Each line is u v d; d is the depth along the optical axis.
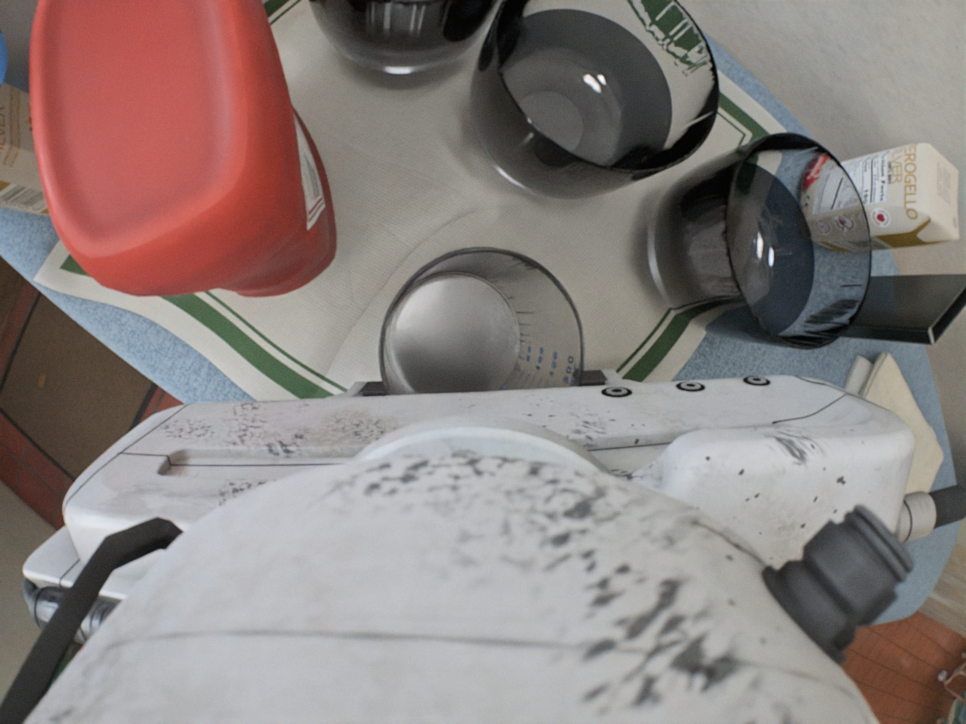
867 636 1.531
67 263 0.207
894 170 0.189
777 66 0.281
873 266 0.291
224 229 0.077
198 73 0.070
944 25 0.155
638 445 0.110
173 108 0.069
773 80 0.297
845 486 0.075
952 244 0.291
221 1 0.068
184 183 0.072
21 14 0.123
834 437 0.077
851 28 0.209
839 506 0.076
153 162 0.070
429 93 0.233
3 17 0.115
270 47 0.081
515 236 0.247
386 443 0.084
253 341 0.229
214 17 0.068
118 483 0.092
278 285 0.165
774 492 0.075
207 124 0.071
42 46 0.060
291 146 0.088
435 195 0.238
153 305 0.219
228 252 0.083
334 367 0.238
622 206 0.255
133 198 0.070
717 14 0.273
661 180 0.257
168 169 0.071
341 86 0.225
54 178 0.065
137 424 1.026
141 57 0.067
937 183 0.173
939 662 1.743
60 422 0.982
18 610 0.698
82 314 0.213
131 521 0.081
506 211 0.245
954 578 0.546
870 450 0.074
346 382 0.240
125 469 0.100
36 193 0.164
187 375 0.227
